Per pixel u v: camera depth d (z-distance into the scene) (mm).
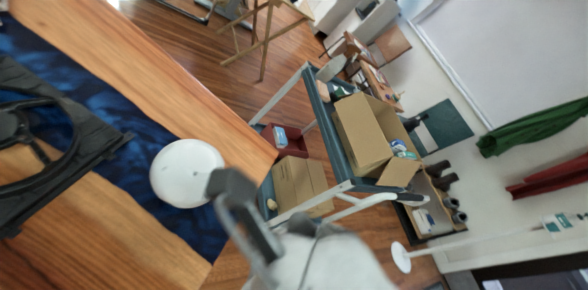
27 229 258
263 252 131
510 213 1915
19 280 238
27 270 244
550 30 1989
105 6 475
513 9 2202
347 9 3188
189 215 368
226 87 1722
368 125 876
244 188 131
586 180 1590
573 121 1717
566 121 1683
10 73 313
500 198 1976
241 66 1965
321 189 1280
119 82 410
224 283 1054
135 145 372
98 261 279
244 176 132
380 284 123
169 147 329
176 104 458
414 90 2685
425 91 2591
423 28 2821
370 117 884
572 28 1894
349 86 1315
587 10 1850
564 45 1911
